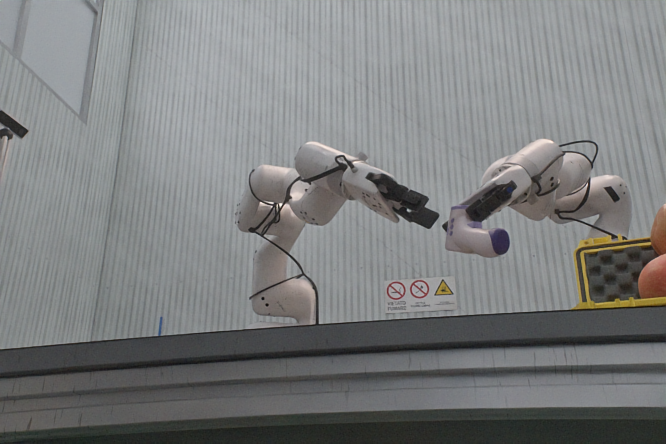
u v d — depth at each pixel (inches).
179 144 290.04
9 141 58.66
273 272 66.44
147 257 271.92
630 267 34.90
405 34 287.45
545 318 19.82
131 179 288.25
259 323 65.74
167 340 22.36
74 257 257.20
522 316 19.98
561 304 230.47
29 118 239.24
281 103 287.08
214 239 268.35
